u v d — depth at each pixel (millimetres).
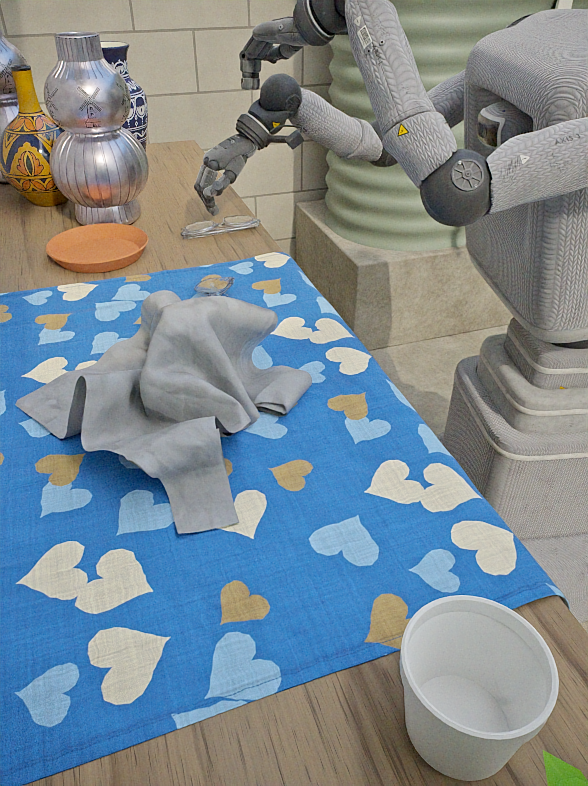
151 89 2213
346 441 652
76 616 484
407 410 689
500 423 1287
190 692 436
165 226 1131
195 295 913
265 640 468
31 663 453
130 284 942
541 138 748
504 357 1338
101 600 496
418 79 766
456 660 434
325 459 629
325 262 2415
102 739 411
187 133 2336
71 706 428
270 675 446
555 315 1012
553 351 1225
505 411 1294
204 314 641
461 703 425
